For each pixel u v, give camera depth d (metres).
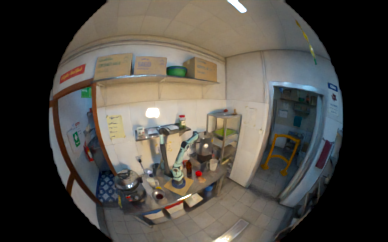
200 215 0.974
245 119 1.475
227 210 1.020
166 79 0.874
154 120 1.049
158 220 0.700
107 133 0.710
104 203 0.559
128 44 0.628
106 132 0.701
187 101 1.271
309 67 0.365
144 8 0.260
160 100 1.053
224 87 1.695
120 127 0.807
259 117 1.258
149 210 0.518
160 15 0.431
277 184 1.220
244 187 1.492
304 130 1.771
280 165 1.804
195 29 0.749
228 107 1.742
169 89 1.093
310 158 0.479
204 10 0.414
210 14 0.468
